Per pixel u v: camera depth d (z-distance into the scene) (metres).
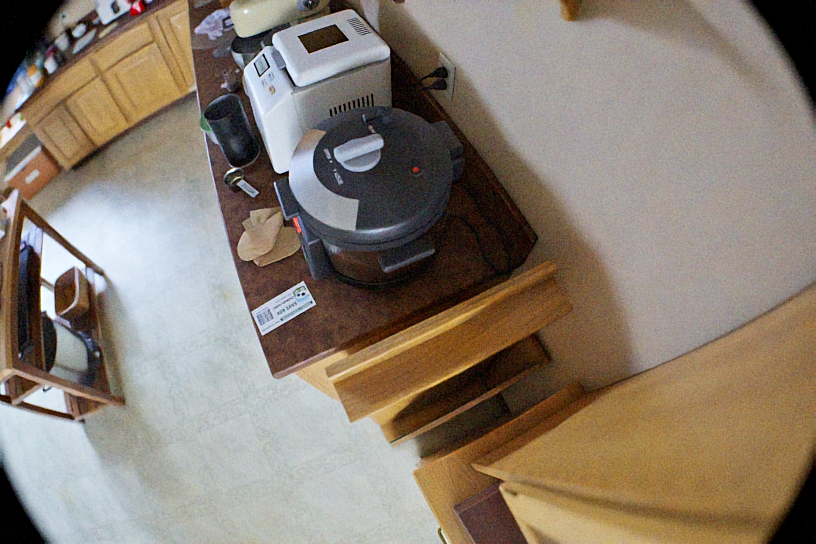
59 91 1.576
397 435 1.564
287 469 1.568
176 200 2.091
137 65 1.864
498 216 0.938
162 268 1.924
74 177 2.228
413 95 0.905
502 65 0.661
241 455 1.582
